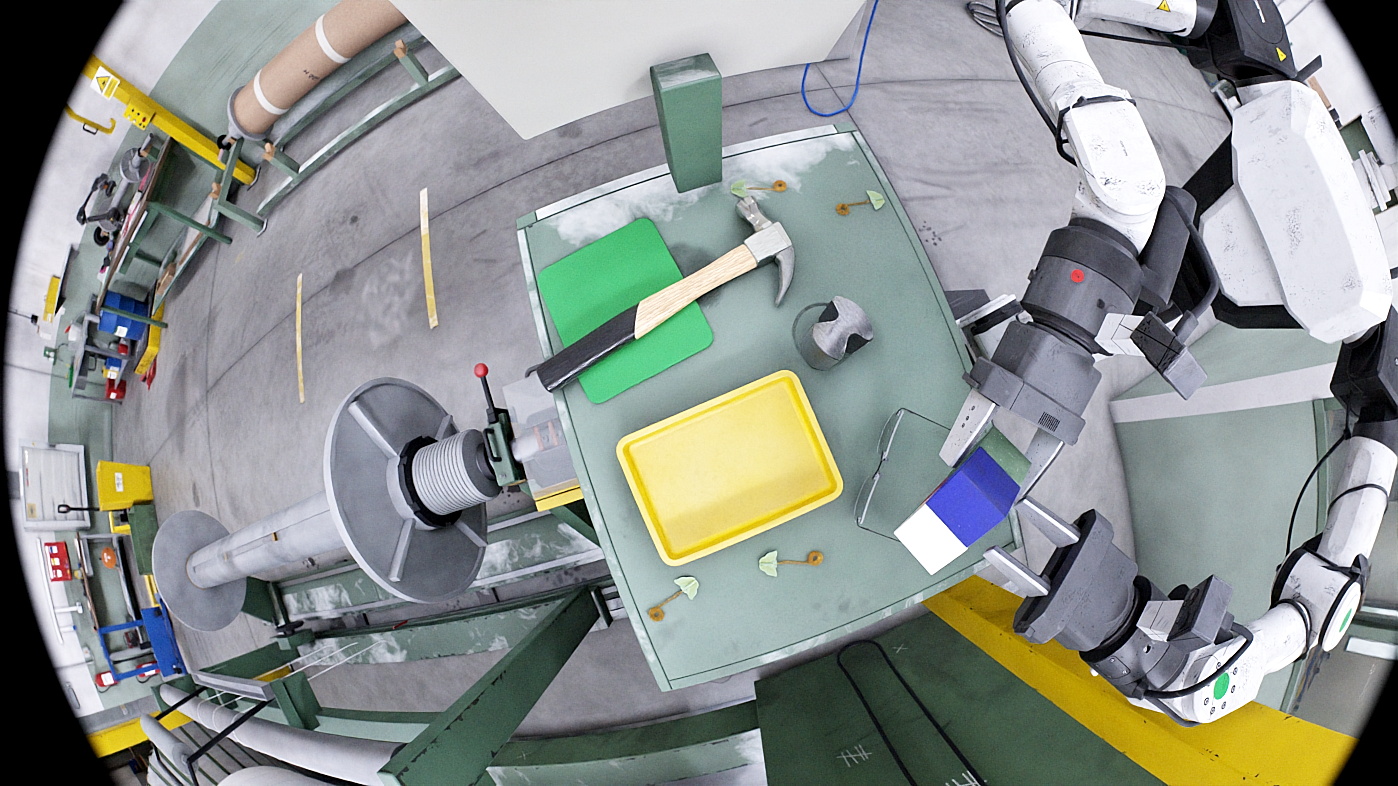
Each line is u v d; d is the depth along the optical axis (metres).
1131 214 0.182
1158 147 1.581
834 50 1.491
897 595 0.441
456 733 0.426
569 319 0.471
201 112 0.817
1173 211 0.176
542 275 0.477
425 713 0.534
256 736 0.290
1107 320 0.210
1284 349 0.581
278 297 1.451
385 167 1.517
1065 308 0.229
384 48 1.534
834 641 1.301
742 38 0.307
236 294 1.463
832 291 0.479
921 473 0.457
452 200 1.483
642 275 0.477
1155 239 0.193
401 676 1.262
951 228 1.464
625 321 0.445
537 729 1.253
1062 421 0.258
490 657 1.286
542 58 0.247
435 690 1.260
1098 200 0.199
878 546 0.448
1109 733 0.270
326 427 1.378
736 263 0.458
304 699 0.477
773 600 0.442
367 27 1.110
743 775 1.236
